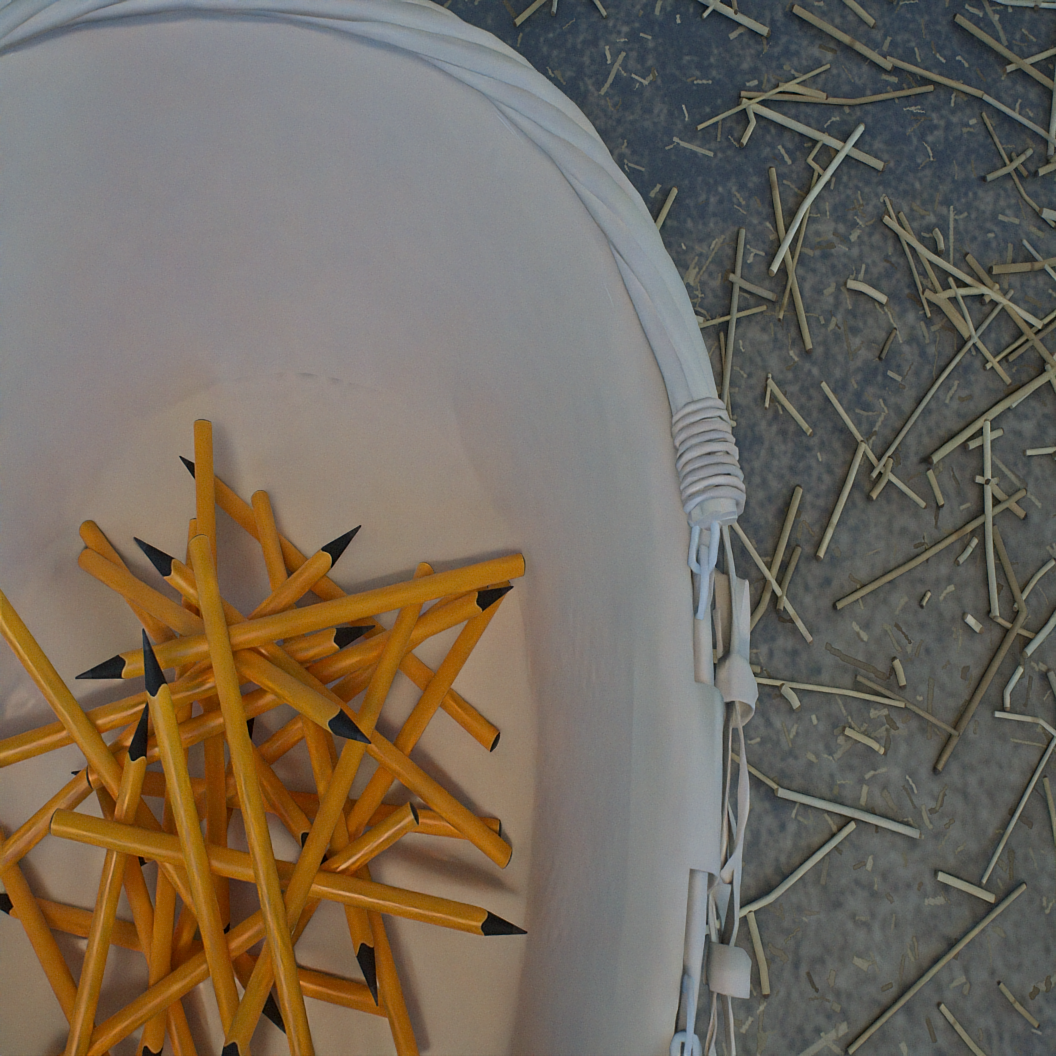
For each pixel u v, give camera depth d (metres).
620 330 0.358
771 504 0.518
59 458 0.472
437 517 0.494
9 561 0.462
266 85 0.408
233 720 0.398
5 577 0.462
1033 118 0.574
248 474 0.499
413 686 0.474
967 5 0.592
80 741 0.408
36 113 0.396
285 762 0.465
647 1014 0.304
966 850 0.477
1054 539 0.514
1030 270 0.548
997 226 0.557
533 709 0.465
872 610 0.505
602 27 0.588
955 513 0.517
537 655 0.460
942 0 0.593
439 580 0.444
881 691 0.493
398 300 0.466
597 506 0.381
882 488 0.520
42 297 0.437
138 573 0.487
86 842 0.398
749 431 0.528
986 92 0.578
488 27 0.588
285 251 0.463
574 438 0.396
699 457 0.329
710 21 0.589
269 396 0.507
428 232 0.432
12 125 0.394
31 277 0.430
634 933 0.316
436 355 0.473
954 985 0.463
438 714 0.471
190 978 0.405
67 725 0.407
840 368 0.536
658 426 0.347
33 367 0.447
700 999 0.462
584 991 0.351
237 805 0.448
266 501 0.478
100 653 0.478
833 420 0.529
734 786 0.484
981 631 0.497
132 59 0.397
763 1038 0.458
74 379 0.464
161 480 0.497
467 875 0.453
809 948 0.467
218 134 0.423
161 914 0.420
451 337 0.460
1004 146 0.570
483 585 0.453
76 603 0.483
